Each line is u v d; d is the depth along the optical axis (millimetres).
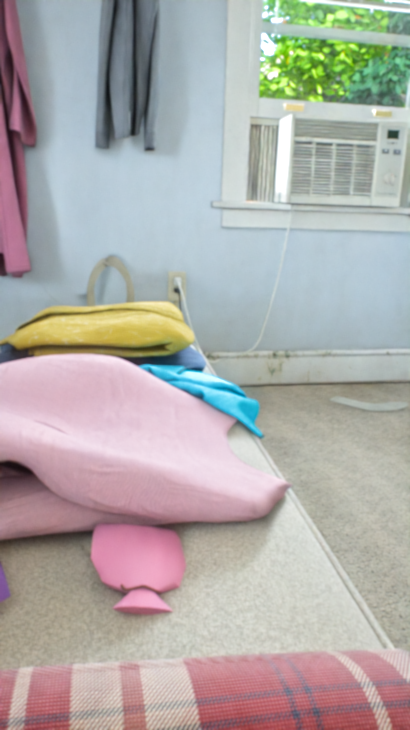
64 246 2085
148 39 1823
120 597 362
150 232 2126
